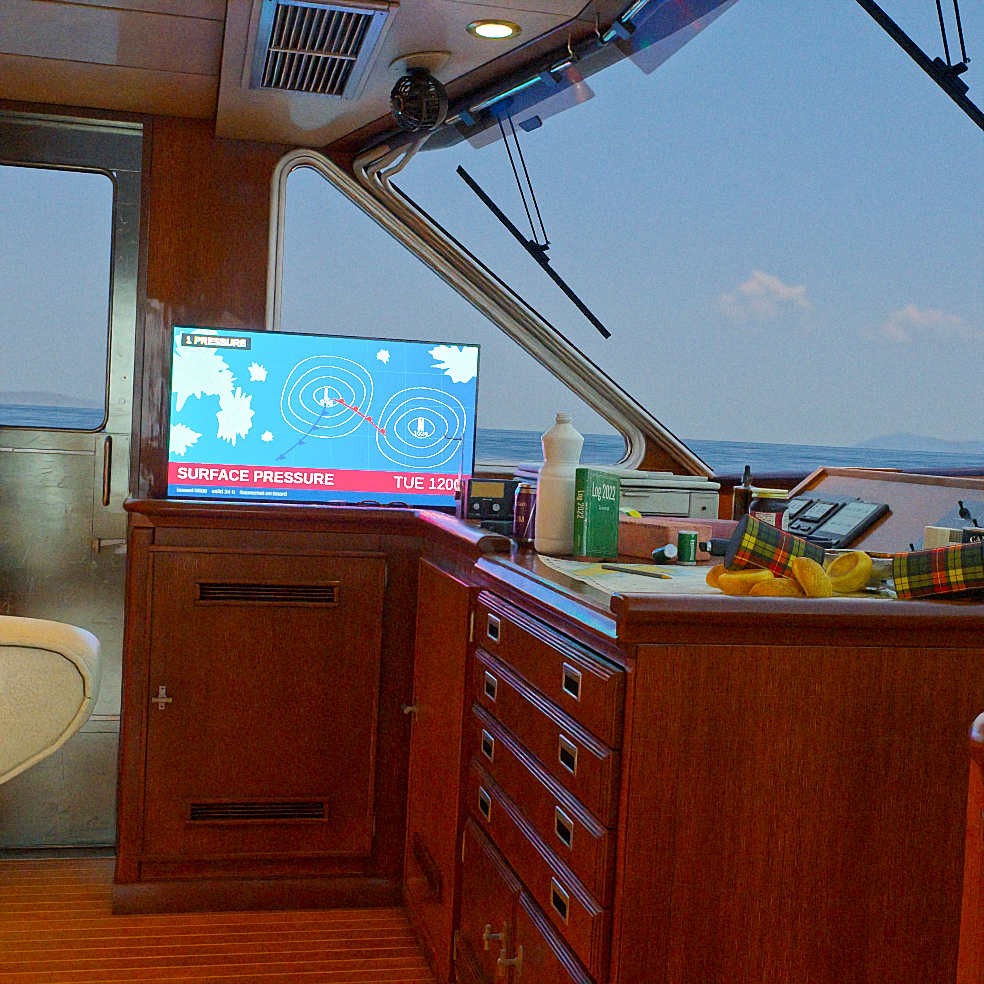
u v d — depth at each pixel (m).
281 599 3.031
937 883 1.770
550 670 1.938
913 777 1.753
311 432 3.222
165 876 3.018
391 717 3.113
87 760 3.411
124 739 2.985
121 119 3.270
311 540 3.048
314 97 2.972
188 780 2.995
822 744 1.721
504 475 3.540
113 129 3.339
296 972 2.729
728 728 1.690
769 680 1.699
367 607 3.063
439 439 3.293
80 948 2.794
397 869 3.137
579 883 1.792
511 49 2.622
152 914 3.003
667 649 1.662
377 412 3.255
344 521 3.047
